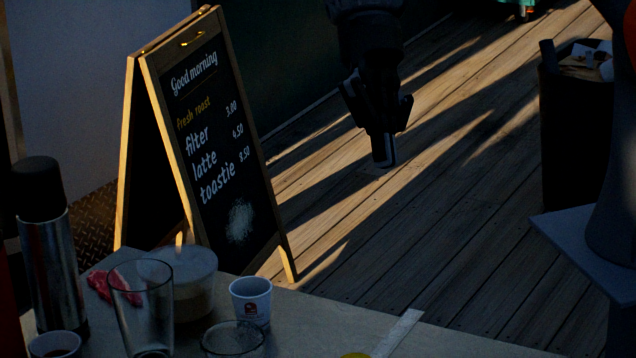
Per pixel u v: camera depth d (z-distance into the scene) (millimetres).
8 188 3276
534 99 4731
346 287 3431
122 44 3399
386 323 1640
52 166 1545
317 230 3773
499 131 4443
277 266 3567
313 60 4692
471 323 3212
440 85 4924
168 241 3432
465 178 4075
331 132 4513
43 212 1544
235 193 3191
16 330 1517
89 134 3355
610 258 1892
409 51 5346
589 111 3550
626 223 1868
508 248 3595
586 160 3631
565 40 5404
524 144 4319
